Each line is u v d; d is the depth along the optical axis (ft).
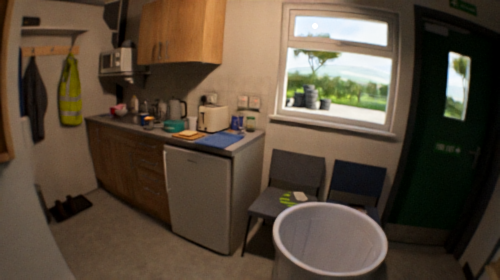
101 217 5.807
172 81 6.921
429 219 4.909
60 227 4.726
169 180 5.208
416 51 4.025
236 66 5.976
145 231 5.671
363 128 5.034
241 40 5.745
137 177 5.975
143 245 5.091
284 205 5.084
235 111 6.260
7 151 1.057
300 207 3.762
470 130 3.987
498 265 1.733
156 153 5.372
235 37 5.790
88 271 3.655
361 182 4.991
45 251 1.408
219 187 4.622
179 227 5.515
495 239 2.636
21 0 0.865
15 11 0.854
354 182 5.057
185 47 5.341
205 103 6.592
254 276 4.574
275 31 5.337
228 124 5.955
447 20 3.439
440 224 4.759
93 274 3.630
